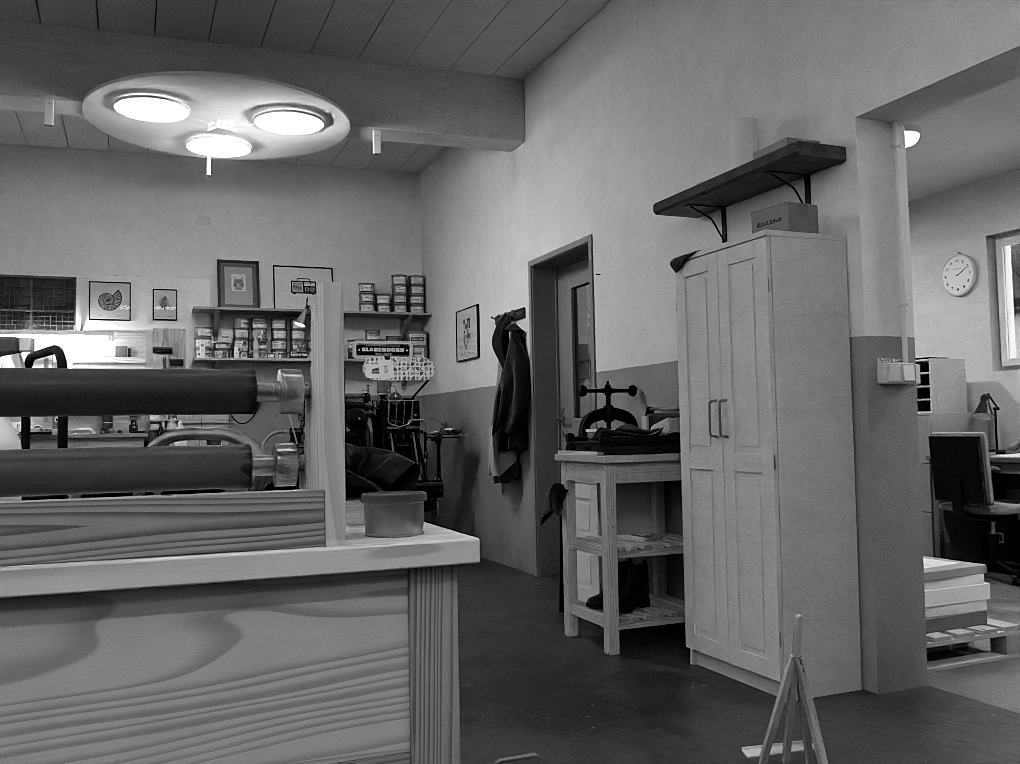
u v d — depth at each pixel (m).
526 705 3.235
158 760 0.908
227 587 0.942
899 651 3.312
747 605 3.373
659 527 4.499
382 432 7.447
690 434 3.733
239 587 0.946
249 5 5.029
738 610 3.421
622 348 4.998
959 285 6.545
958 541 6.116
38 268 7.281
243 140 5.938
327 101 5.275
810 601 3.260
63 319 7.300
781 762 2.631
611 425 5.112
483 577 6.042
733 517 3.450
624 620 3.959
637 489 4.576
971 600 3.718
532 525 6.120
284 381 1.027
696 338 3.687
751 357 3.357
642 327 4.802
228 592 0.942
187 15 5.120
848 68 3.406
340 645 0.982
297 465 1.069
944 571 3.668
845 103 3.422
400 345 8.064
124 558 0.891
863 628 3.332
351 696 0.983
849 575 3.332
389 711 0.997
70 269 7.369
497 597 5.319
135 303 7.522
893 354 3.378
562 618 4.699
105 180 7.505
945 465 5.559
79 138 7.180
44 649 0.875
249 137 5.880
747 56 3.974
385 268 8.355
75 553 0.874
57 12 5.016
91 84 5.230
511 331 6.221
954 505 5.488
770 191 3.832
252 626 0.949
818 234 3.366
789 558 3.236
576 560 4.322
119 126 5.603
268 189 8.000
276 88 5.047
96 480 0.989
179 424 7.249
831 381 3.350
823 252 3.370
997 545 5.520
